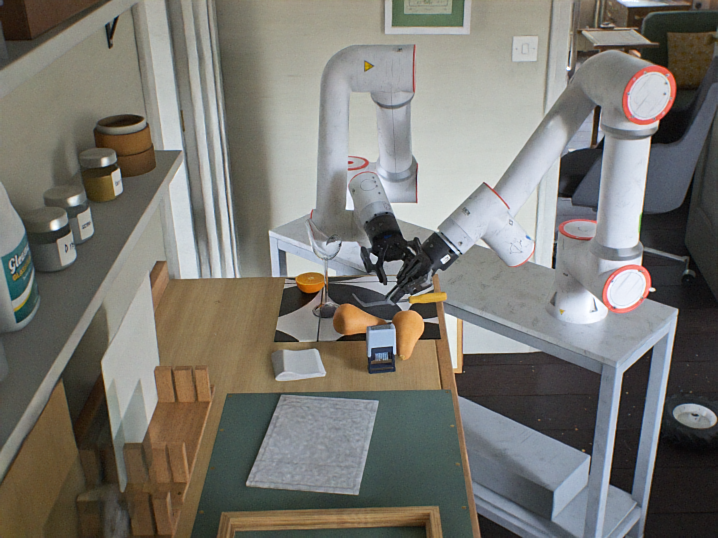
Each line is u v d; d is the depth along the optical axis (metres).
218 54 2.917
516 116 3.069
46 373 0.958
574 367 3.375
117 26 1.825
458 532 1.321
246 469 1.465
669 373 3.322
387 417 1.588
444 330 1.871
